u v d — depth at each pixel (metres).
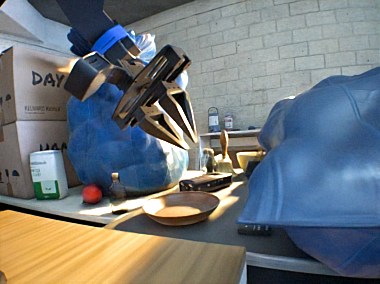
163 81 0.280
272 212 0.110
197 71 2.149
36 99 0.748
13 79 0.668
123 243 0.239
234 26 1.929
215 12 1.978
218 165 0.733
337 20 1.574
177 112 0.281
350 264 0.164
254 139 1.991
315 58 1.701
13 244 0.240
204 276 0.173
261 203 0.117
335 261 0.174
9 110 0.704
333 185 0.113
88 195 0.591
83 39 0.630
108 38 0.277
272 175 0.130
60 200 0.682
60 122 0.833
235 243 0.287
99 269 0.190
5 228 0.292
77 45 0.674
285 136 0.179
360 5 1.467
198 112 2.213
